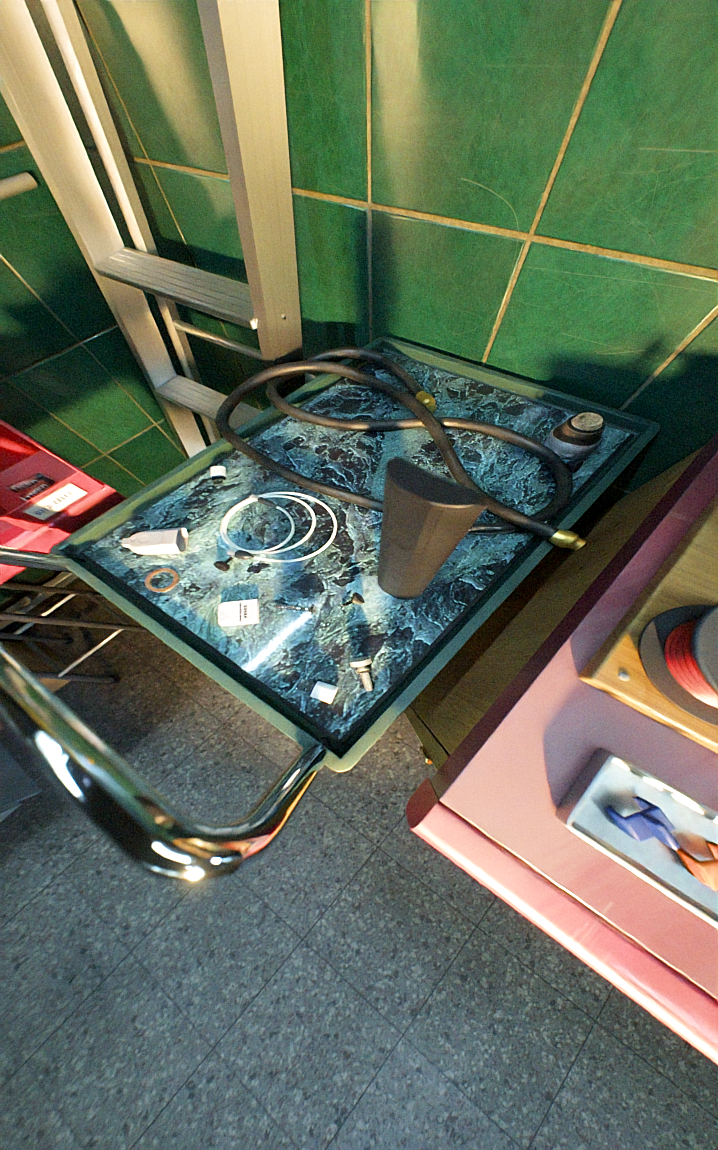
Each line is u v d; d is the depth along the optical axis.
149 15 0.318
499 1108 0.648
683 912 0.166
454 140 0.282
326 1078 0.675
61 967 0.766
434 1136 0.638
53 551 0.339
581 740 0.201
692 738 0.194
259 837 0.150
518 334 0.386
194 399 0.660
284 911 0.788
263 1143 0.644
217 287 0.438
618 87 0.221
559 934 0.166
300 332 0.443
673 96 0.214
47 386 0.747
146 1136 0.655
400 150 0.305
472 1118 0.645
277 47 0.254
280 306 0.398
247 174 0.293
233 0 0.225
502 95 0.249
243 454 0.401
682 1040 0.674
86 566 0.340
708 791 0.187
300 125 0.328
